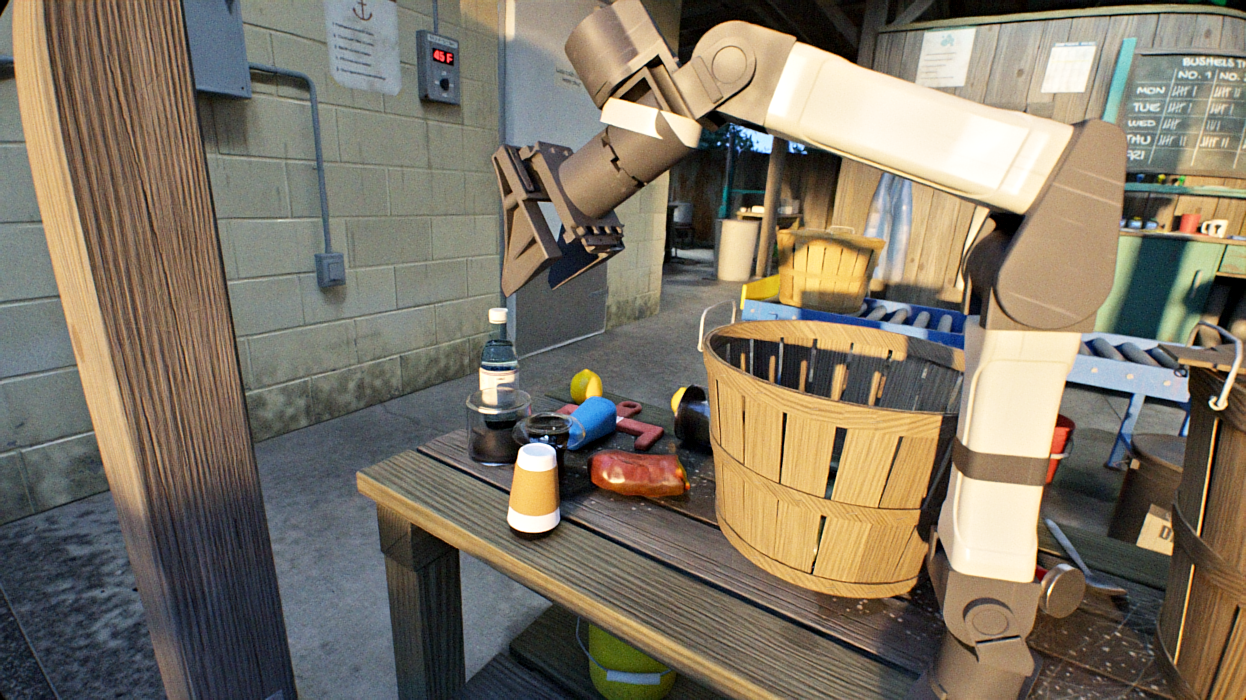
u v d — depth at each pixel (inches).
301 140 74.92
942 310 92.99
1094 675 20.12
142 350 25.52
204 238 26.70
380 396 94.43
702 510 29.17
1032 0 225.16
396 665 34.27
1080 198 12.47
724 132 485.80
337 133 79.01
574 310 134.15
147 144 24.12
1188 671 18.40
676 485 29.10
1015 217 15.05
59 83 21.31
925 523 21.50
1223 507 16.84
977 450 15.48
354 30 77.69
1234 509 16.37
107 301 24.07
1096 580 24.90
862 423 19.49
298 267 78.16
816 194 350.68
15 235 53.70
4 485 56.54
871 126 14.12
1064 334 13.70
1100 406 113.89
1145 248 112.22
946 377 28.37
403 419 88.77
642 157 16.19
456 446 34.58
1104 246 12.57
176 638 29.42
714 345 28.37
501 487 30.47
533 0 102.46
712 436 26.51
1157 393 64.59
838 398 32.64
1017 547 15.64
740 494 24.86
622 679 32.94
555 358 124.71
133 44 23.00
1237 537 16.25
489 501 28.85
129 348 25.08
